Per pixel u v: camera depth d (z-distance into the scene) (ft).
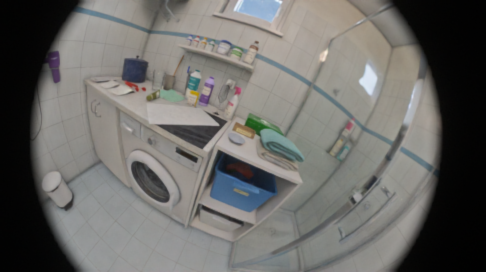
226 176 1.839
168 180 1.761
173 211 2.418
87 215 1.181
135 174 2.034
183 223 2.621
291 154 1.606
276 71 2.577
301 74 2.479
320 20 1.739
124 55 2.153
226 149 1.518
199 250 2.207
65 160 1.142
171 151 1.617
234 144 1.728
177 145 1.553
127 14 1.353
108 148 1.963
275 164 1.660
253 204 2.115
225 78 2.850
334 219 0.759
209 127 1.872
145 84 2.625
